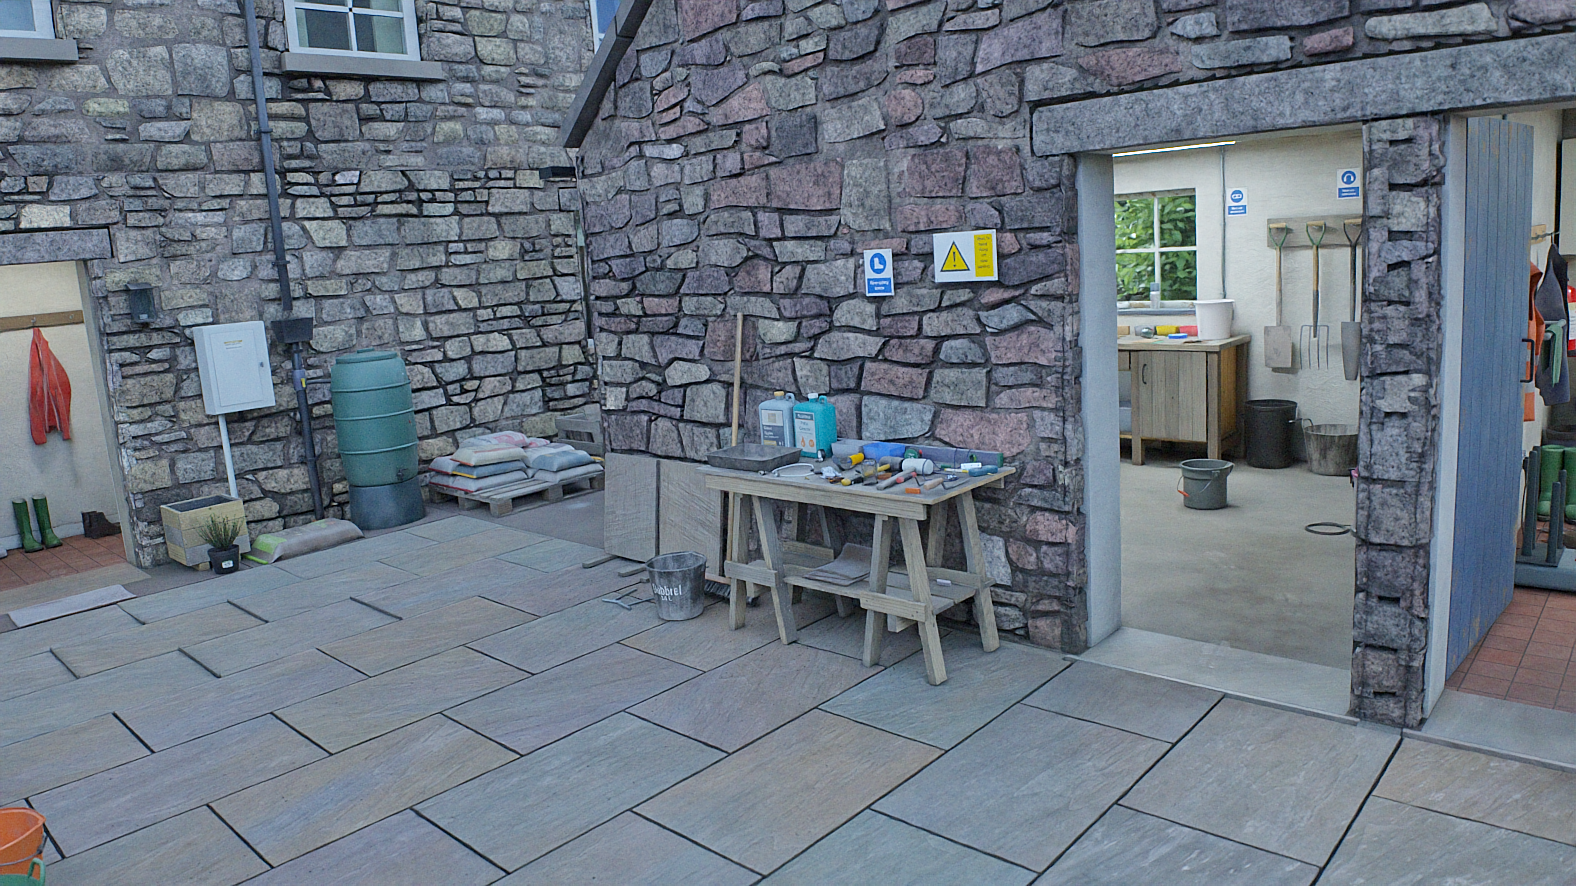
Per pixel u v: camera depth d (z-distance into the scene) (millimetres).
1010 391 4267
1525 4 2831
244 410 7039
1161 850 2864
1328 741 3376
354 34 7487
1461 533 3653
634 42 5437
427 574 6101
